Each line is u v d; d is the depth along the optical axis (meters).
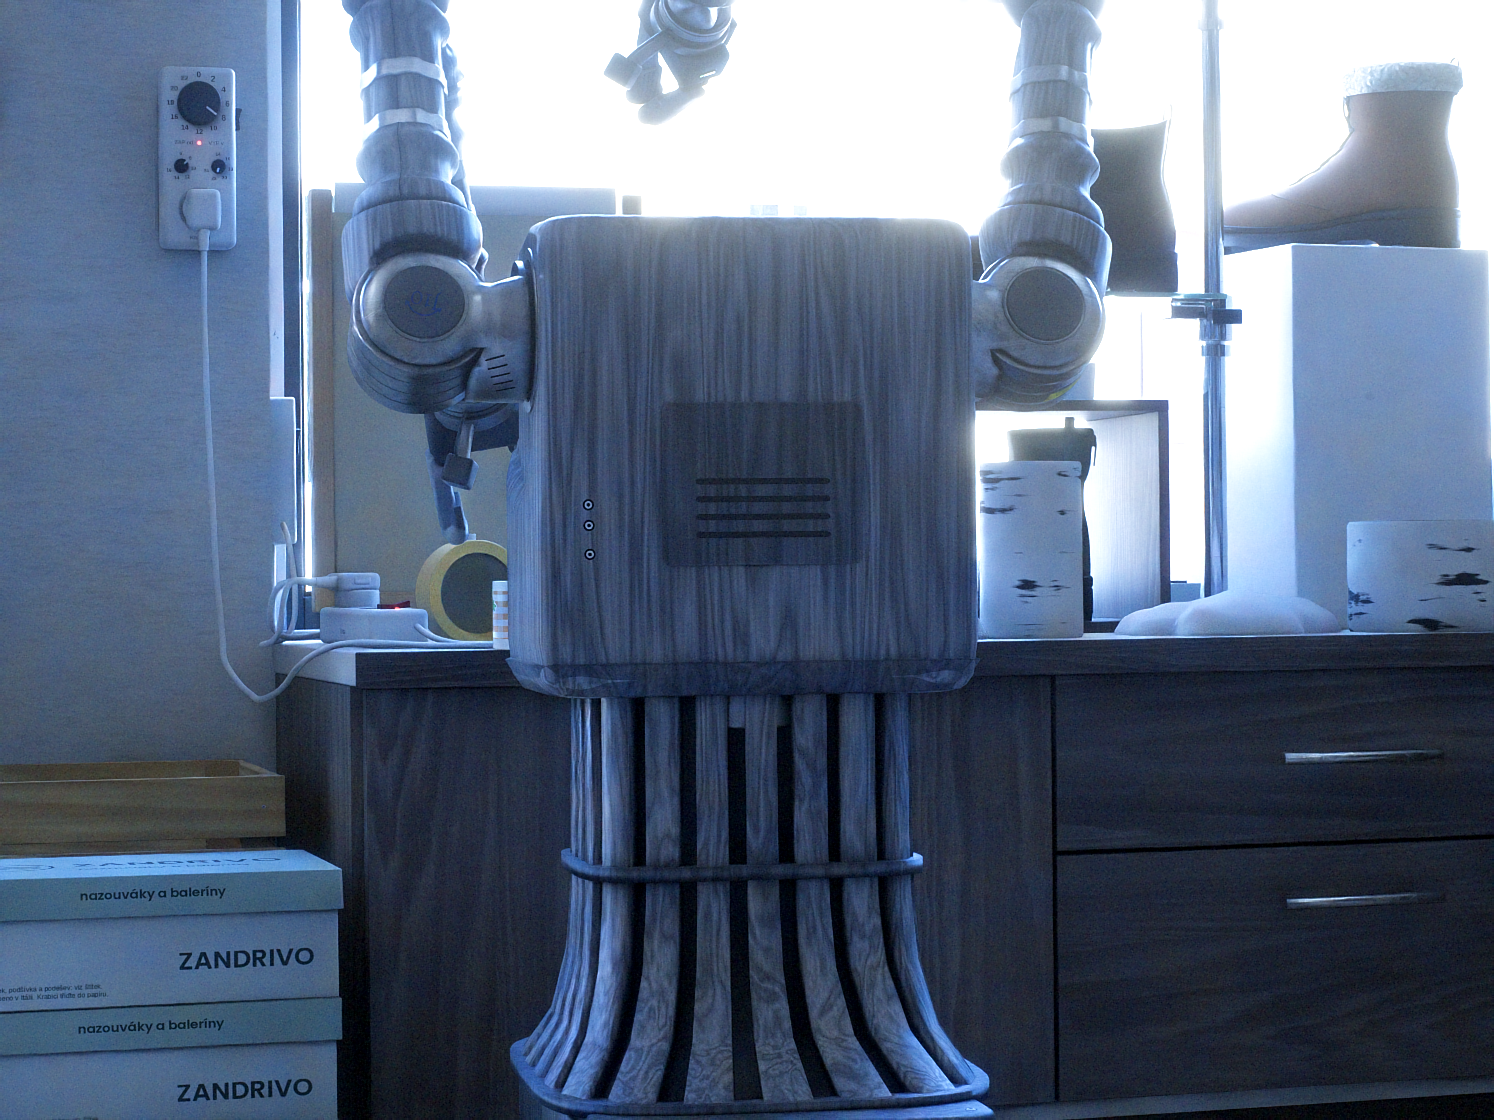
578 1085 2.474
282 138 3.640
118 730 3.419
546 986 3.082
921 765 3.186
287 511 3.496
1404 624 3.367
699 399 2.509
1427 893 3.288
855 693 2.545
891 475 2.533
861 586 2.529
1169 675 3.258
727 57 3.000
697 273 2.509
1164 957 3.255
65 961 2.819
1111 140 3.498
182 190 3.398
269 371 3.465
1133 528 3.620
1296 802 3.295
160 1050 2.843
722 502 2.509
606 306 2.497
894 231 2.537
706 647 2.509
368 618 3.156
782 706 2.553
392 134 2.634
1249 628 3.316
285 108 3.641
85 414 3.412
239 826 3.132
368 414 3.509
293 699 3.353
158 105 3.417
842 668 2.525
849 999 2.540
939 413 2.540
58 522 3.403
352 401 3.505
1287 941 3.292
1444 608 3.357
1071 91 2.749
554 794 3.085
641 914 2.542
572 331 2.493
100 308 3.416
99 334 3.416
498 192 3.554
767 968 2.520
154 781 3.111
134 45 3.427
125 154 3.424
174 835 3.116
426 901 3.051
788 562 2.517
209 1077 2.855
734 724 2.546
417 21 2.696
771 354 2.518
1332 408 3.556
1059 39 2.762
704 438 2.507
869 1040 2.521
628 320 2.500
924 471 2.538
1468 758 3.348
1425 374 3.596
